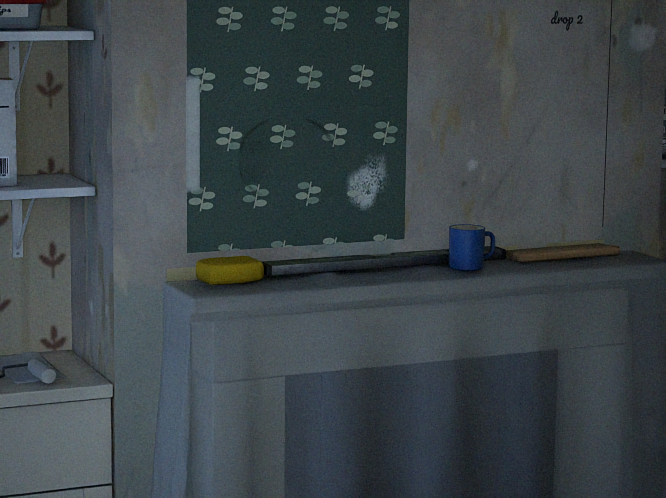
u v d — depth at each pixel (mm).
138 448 3776
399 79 3884
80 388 3699
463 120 3969
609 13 4081
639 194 4201
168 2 3635
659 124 4191
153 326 3743
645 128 4176
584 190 4135
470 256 3820
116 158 3646
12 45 3863
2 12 3654
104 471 3761
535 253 3938
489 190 4028
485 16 3948
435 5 3891
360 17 3820
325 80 3811
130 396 3748
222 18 3689
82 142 3852
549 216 4107
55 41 3906
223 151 3741
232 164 3754
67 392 3688
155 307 3738
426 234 3979
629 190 4187
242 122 3748
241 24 3709
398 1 3851
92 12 3717
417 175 3944
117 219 3669
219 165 3743
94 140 3761
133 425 3762
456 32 3924
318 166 3839
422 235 3975
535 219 4092
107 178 3685
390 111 3889
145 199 3687
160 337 3754
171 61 3660
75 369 3850
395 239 3948
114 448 3760
